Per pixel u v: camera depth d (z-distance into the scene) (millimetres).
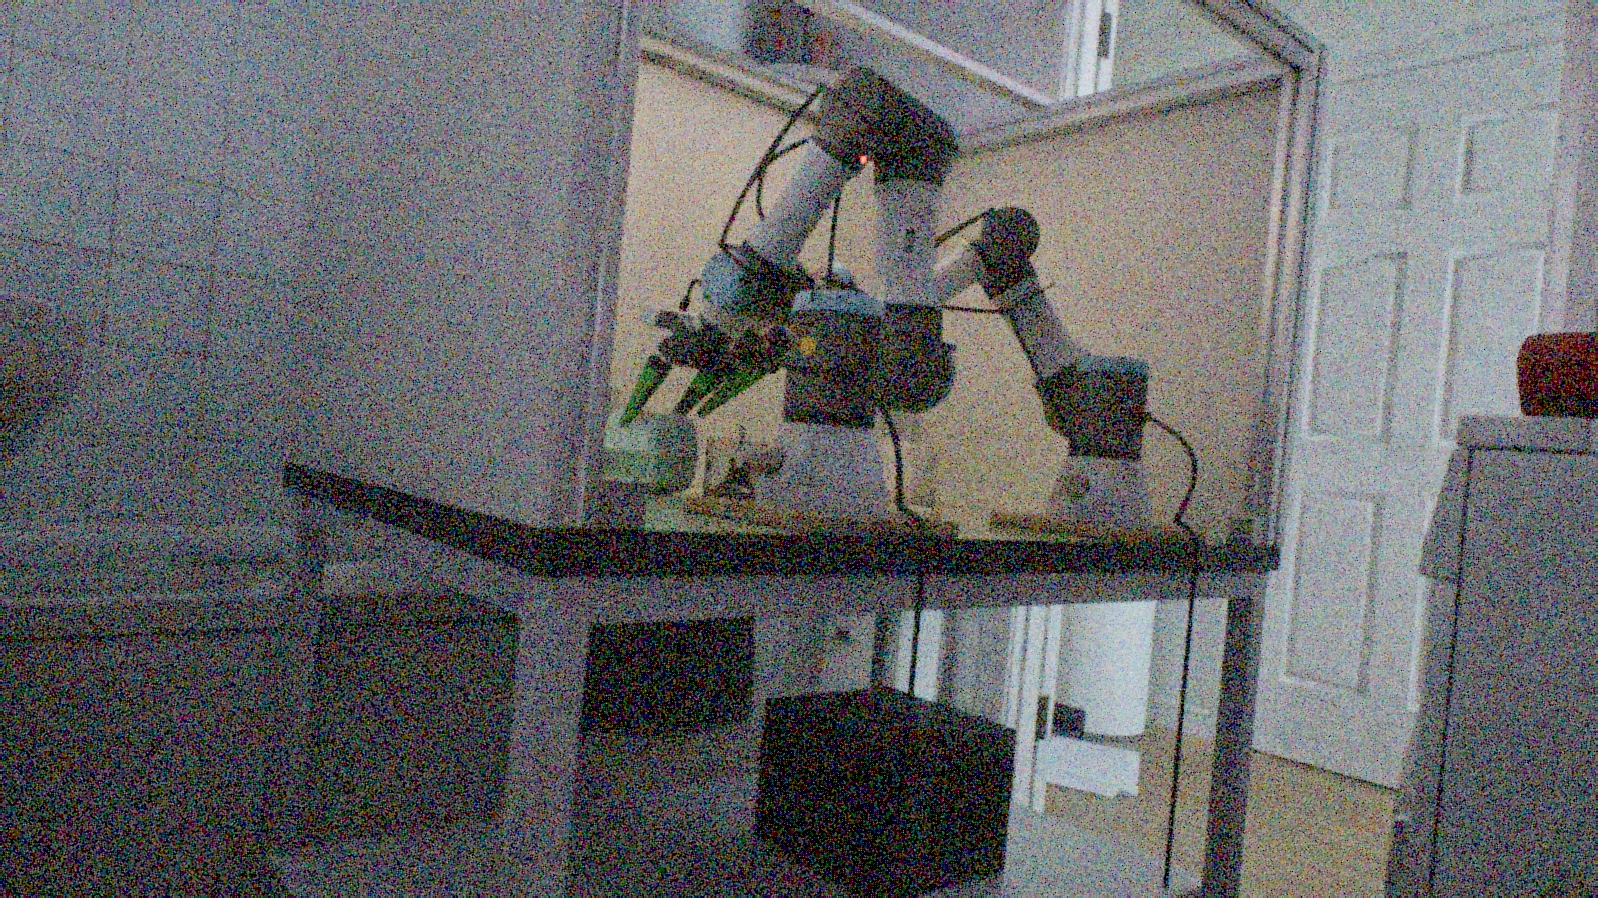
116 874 1189
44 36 1657
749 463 920
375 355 969
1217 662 3120
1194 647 3192
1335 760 2864
